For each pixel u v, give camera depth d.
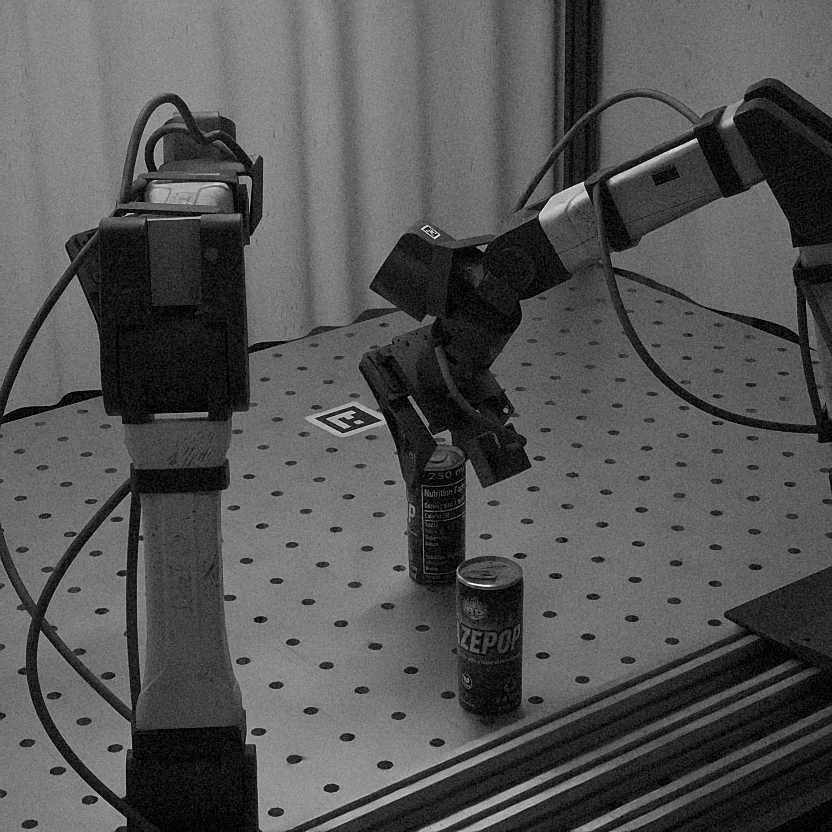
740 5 2.351
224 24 2.262
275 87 2.320
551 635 1.795
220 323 1.308
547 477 2.086
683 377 2.317
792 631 1.721
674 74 2.479
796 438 2.162
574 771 1.551
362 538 1.970
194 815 1.318
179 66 2.239
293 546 1.968
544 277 1.664
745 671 1.723
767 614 1.748
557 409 2.242
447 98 2.496
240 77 2.303
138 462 1.301
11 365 1.493
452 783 1.547
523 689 1.714
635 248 2.622
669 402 2.254
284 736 1.655
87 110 2.183
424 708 1.690
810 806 1.581
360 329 2.470
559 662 1.753
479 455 1.756
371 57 2.405
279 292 2.416
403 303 1.716
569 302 2.541
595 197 1.622
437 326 1.740
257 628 1.816
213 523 1.308
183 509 1.302
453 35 2.470
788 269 2.423
